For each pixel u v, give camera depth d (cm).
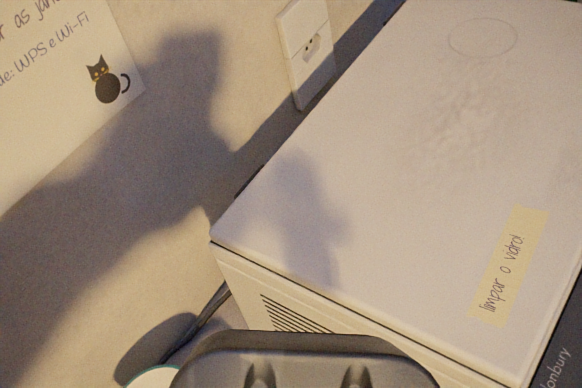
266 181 49.7
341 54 71.3
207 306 65.5
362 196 46.8
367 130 51.4
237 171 61.8
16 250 42.6
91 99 43.3
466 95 51.9
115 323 54.2
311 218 46.3
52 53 39.5
